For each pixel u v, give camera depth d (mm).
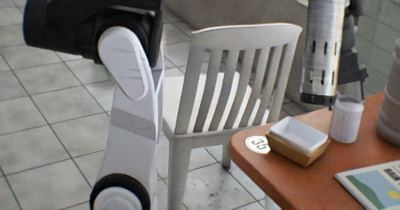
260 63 1926
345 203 1248
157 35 1218
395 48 1415
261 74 1957
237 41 1837
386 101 1460
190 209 2436
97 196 1336
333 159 1388
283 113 3203
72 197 2427
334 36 861
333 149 1426
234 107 2013
